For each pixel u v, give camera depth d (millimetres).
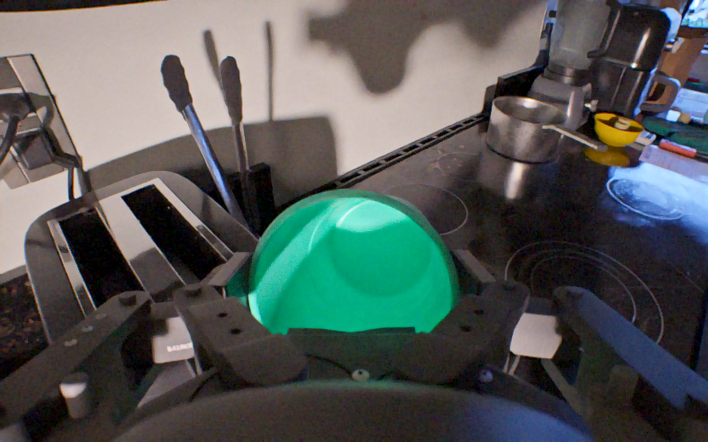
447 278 137
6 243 354
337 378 71
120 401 84
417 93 773
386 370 74
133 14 349
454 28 760
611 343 78
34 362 70
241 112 333
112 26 340
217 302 90
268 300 148
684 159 874
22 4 234
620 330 83
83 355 73
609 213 650
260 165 554
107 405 69
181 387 67
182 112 334
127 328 90
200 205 312
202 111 458
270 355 64
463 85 893
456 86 872
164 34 380
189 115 344
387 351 81
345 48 579
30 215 360
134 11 348
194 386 68
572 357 104
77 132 361
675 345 421
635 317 457
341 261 230
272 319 147
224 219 297
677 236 601
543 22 1061
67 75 332
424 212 633
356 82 633
